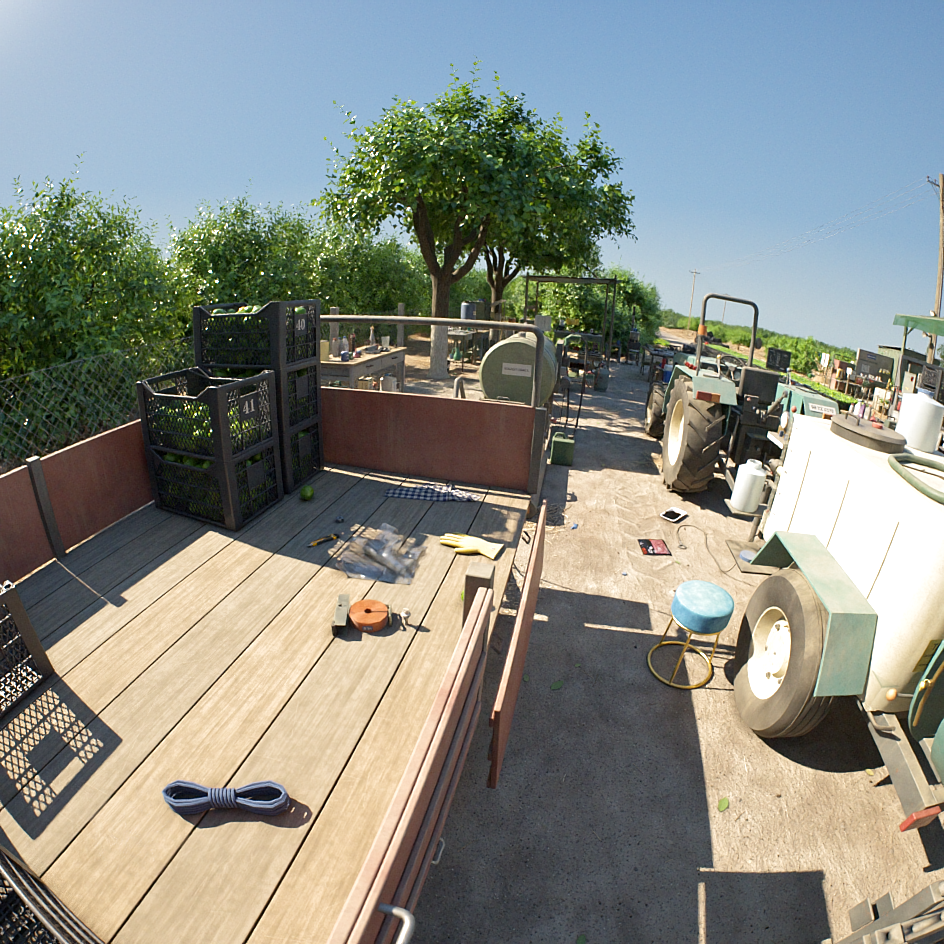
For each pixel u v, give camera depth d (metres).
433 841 0.617
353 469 2.440
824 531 1.599
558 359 5.326
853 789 1.121
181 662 1.039
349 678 1.087
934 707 0.832
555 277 9.479
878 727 0.961
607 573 2.870
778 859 0.955
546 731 1.702
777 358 7.147
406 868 0.453
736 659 1.848
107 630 1.082
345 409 2.381
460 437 2.275
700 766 1.448
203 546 1.606
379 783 0.799
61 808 0.528
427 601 1.425
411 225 9.887
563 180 7.577
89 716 0.782
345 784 0.786
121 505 1.714
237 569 1.494
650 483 4.366
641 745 1.595
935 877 0.551
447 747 0.648
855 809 1.028
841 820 1.009
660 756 1.529
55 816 0.504
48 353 4.145
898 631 0.987
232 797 0.668
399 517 1.957
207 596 1.329
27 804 0.493
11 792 0.497
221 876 0.529
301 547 1.674
